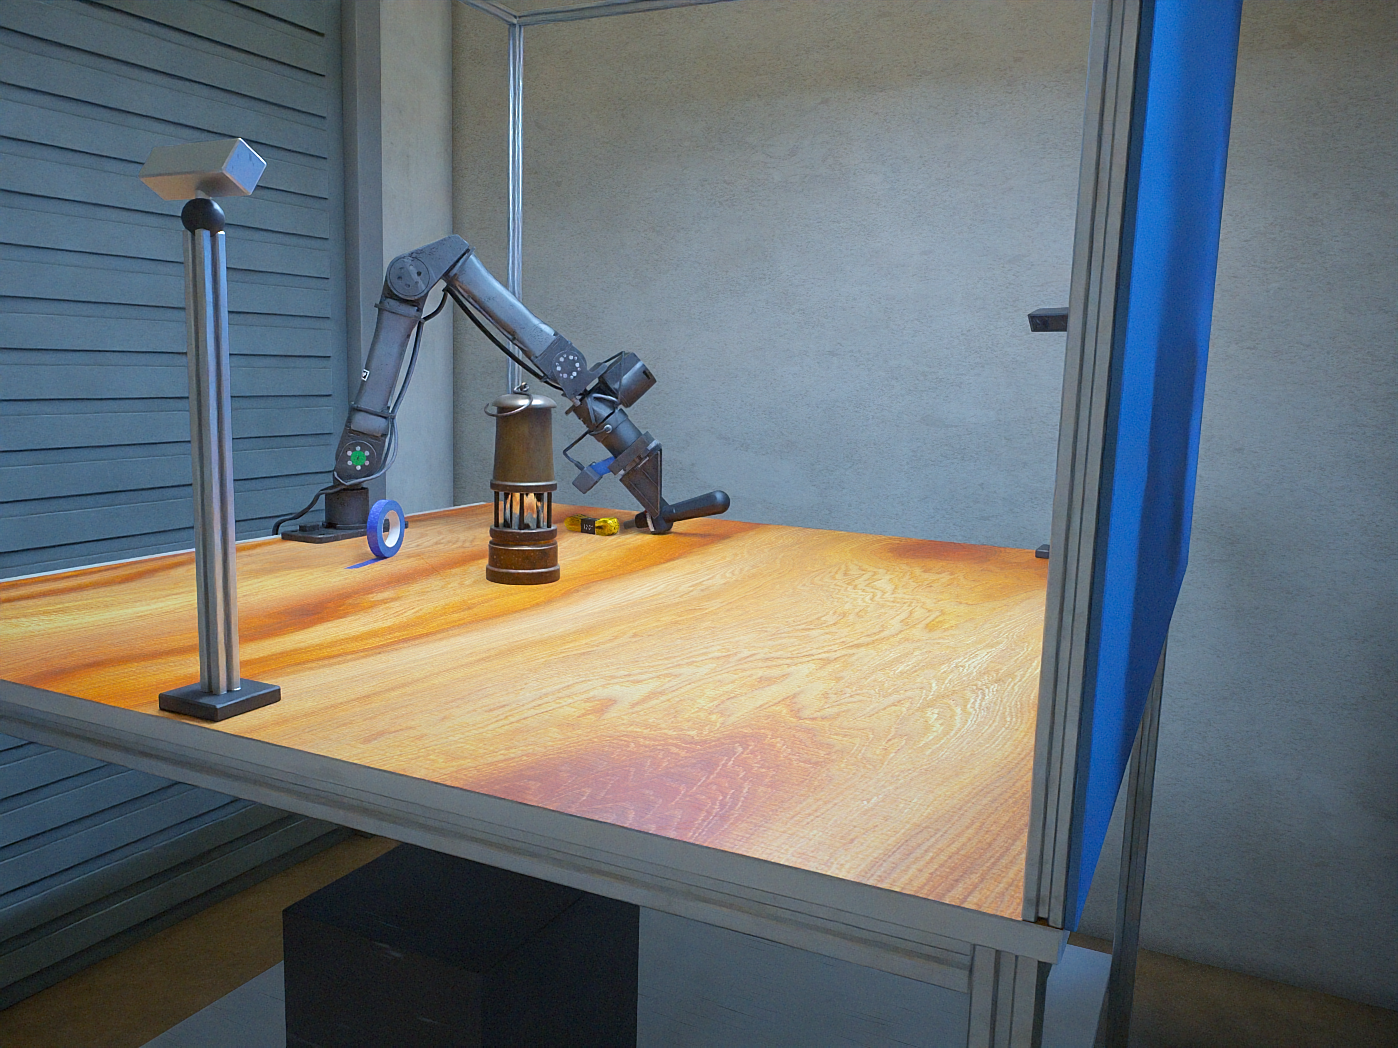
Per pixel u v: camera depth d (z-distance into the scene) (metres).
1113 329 0.484
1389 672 1.892
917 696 0.894
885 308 2.211
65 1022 1.796
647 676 0.926
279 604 1.146
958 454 2.180
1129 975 1.628
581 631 1.073
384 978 1.056
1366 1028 1.894
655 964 1.600
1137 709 0.800
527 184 2.556
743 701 0.866
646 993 1.526
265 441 2.192
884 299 2.210
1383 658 1.893
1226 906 2.056
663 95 2.374
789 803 0.667
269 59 2.114
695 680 0.919
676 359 2.436
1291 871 1.999
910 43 2.126
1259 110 1.878
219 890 2.196
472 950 1.041
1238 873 2.040
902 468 2.235
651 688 0.893
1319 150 1.846
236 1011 1.455
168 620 1.065
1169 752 2.069
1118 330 0.482
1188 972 2.054
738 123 2.304
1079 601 0.503
